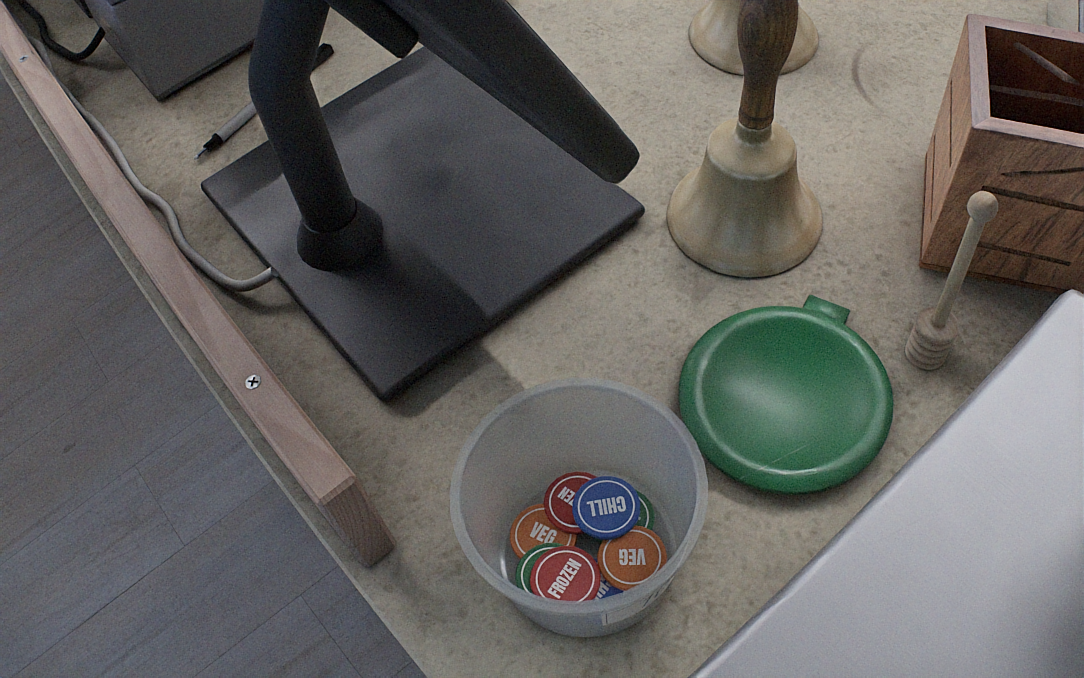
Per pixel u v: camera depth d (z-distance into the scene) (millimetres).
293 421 357
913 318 446
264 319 475
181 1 545
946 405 417
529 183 499
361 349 446
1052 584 258
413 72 561
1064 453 281
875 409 408
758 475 395
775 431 409
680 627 370
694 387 422
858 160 508
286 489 418
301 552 1318
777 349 433
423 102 544
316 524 407
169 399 1485
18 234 1739
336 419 437
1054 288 445
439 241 481
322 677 1211
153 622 1267
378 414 437
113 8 516
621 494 393
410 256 477
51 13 667
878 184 497
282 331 469
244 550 1325
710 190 455
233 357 376
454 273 468
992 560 264
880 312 449
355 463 423
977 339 436
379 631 1244
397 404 440
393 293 464
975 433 288
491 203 493
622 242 486
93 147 460
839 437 405
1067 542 264
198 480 1396
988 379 301
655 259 478
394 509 409
